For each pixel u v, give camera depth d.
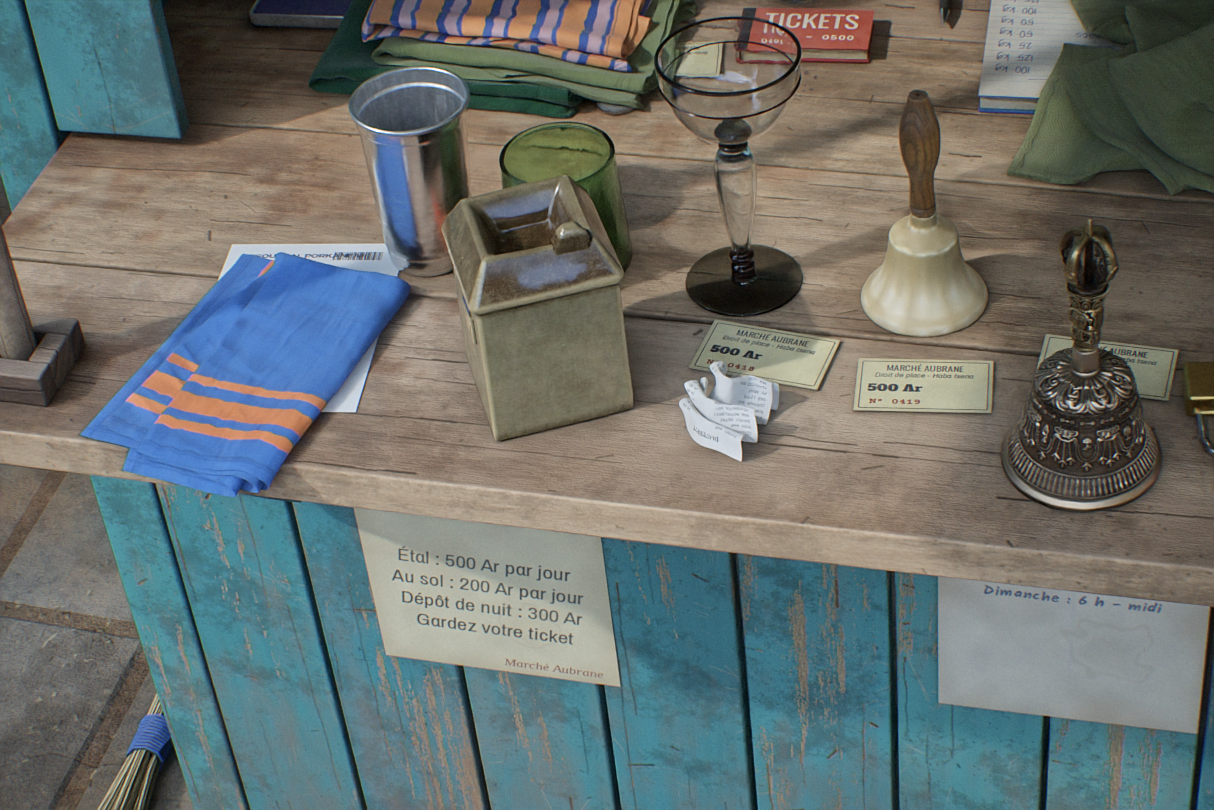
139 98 1.819
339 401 1.596
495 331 1.498
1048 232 1.662
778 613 1.989
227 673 2.231
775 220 1.702
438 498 1.538
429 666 2.146
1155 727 1.957
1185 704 1.932
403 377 1.610
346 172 1.797
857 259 1.660
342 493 1.558
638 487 1.508
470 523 2.014
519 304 1.486
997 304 1.609
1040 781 2.039
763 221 1.702
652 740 2.132
